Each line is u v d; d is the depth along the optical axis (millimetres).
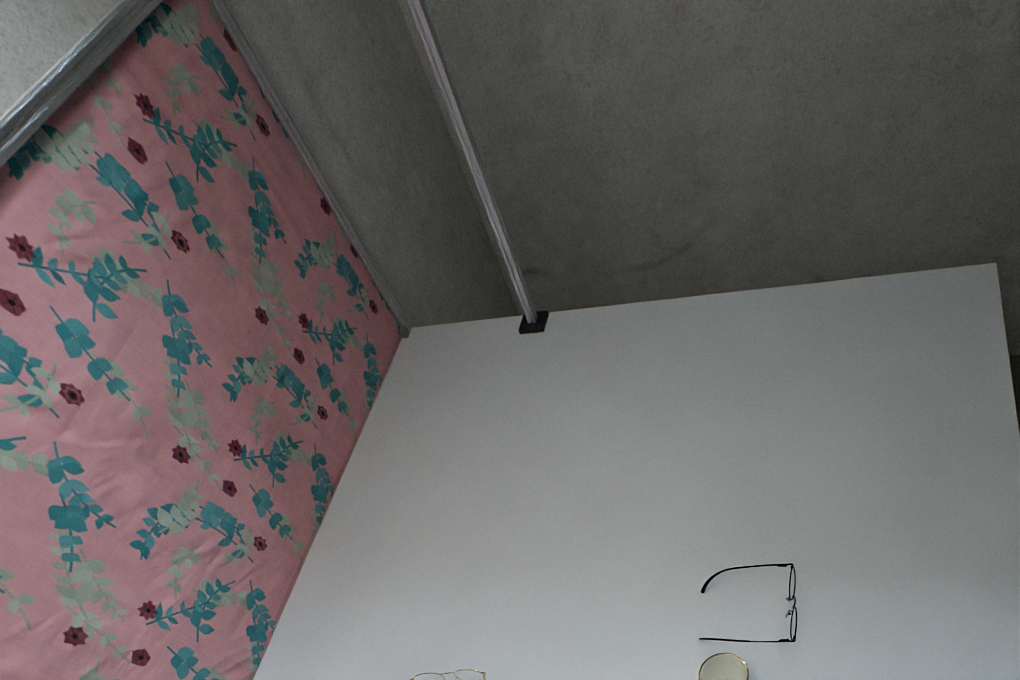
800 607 899
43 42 760
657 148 1554
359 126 1291
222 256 973
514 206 1744
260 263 1042
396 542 1143
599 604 981
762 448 1043
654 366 1191
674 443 1093
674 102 1461
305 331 1146
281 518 1118
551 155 1609
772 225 1675
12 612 735
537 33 1387
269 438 1082
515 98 1507
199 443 954
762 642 888
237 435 1019
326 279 1189
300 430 1149
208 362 960
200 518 963
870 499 951
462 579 1068
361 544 1162
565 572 1024
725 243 1739
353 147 1279
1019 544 864
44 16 759
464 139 1021
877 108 1407
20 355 727
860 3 1257
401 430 1281
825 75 1369
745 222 1679
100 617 830
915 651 831
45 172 740
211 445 974
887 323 1102
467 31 1404
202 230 938
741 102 1439
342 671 1040
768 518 979
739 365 1140
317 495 1200
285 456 1118
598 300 1969
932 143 1449
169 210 887
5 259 708
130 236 838
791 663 864
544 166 1636
